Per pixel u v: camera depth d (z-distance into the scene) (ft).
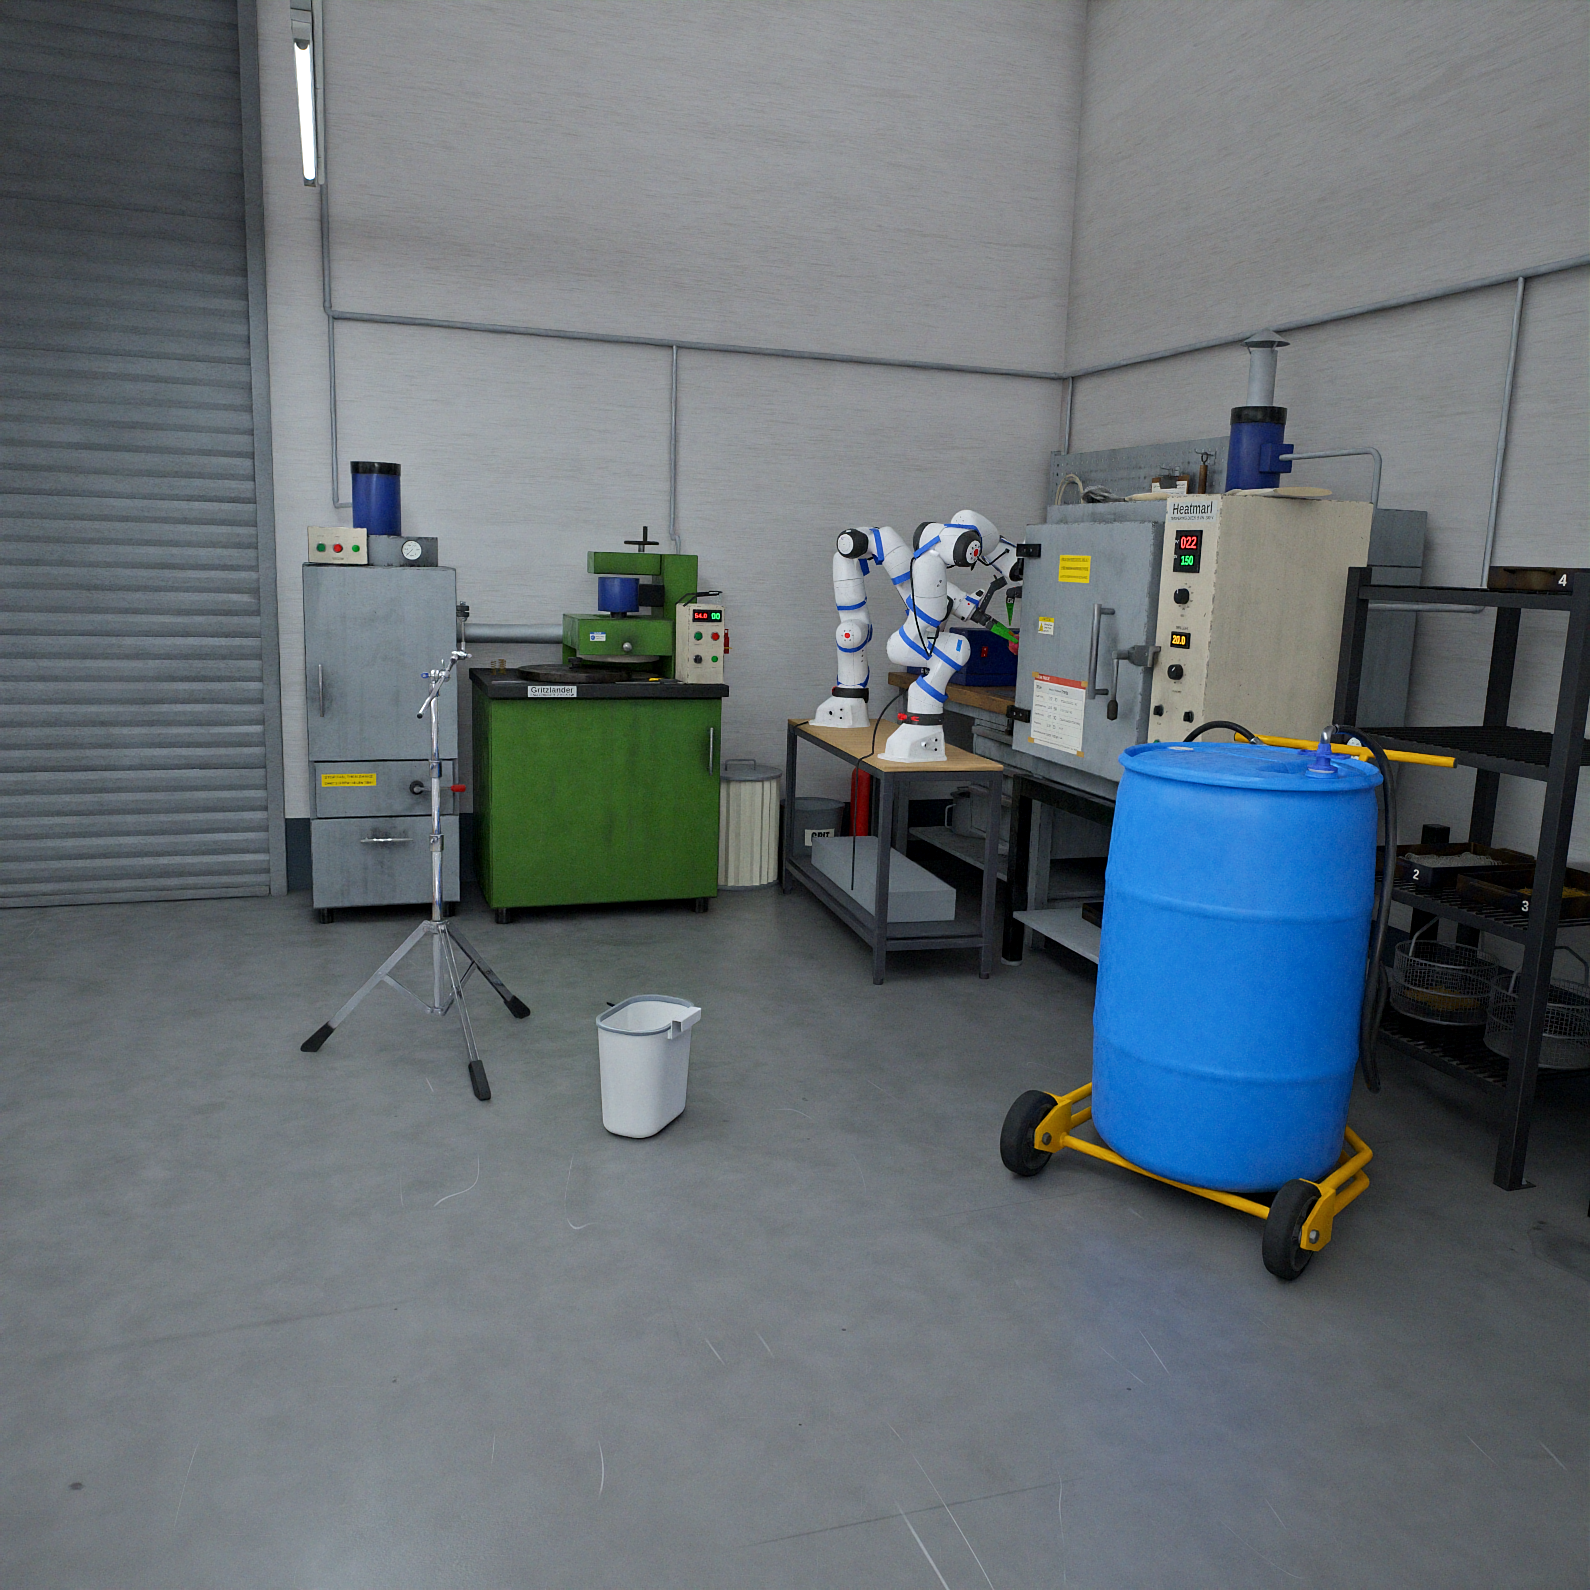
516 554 16.500
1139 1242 8.512
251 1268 7.856
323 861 14.664
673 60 16.059
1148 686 11.677
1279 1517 6.081
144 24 14.212
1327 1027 8.431
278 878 16.005
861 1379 6.995
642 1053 9.549
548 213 15.914
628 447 16.706
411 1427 6.495
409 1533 5.800
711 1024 12.177
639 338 16.421
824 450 17.528
